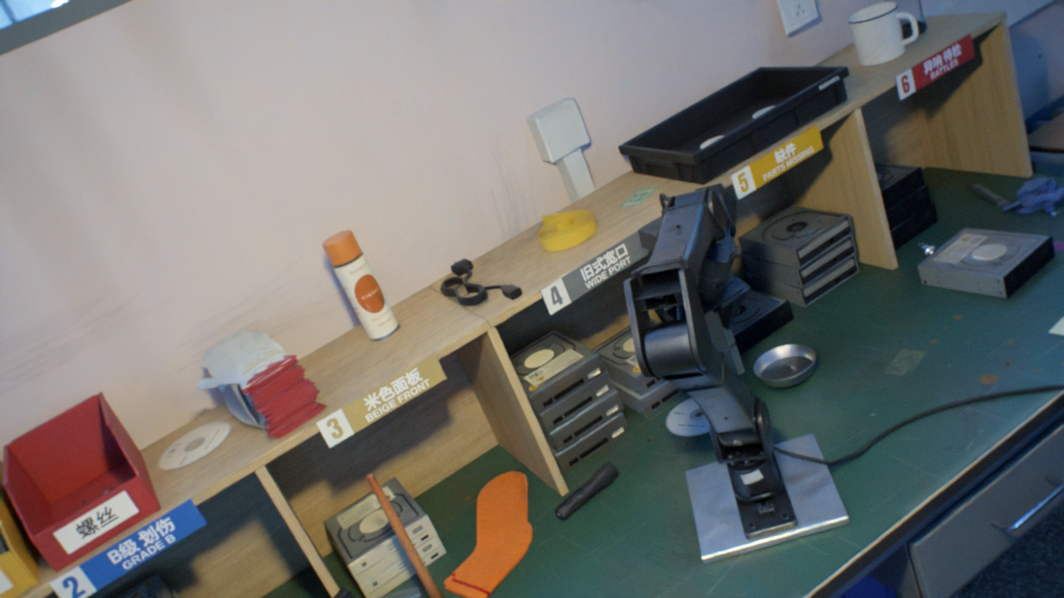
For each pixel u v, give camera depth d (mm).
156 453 1487
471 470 1771
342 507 1699
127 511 1287
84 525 1264
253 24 1522
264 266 1613
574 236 1581
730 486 1432
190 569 1597
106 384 1539
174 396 1592
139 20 1447
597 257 1517
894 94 2083
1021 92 2367
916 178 1885
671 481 1518
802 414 1543
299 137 1593
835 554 1254
